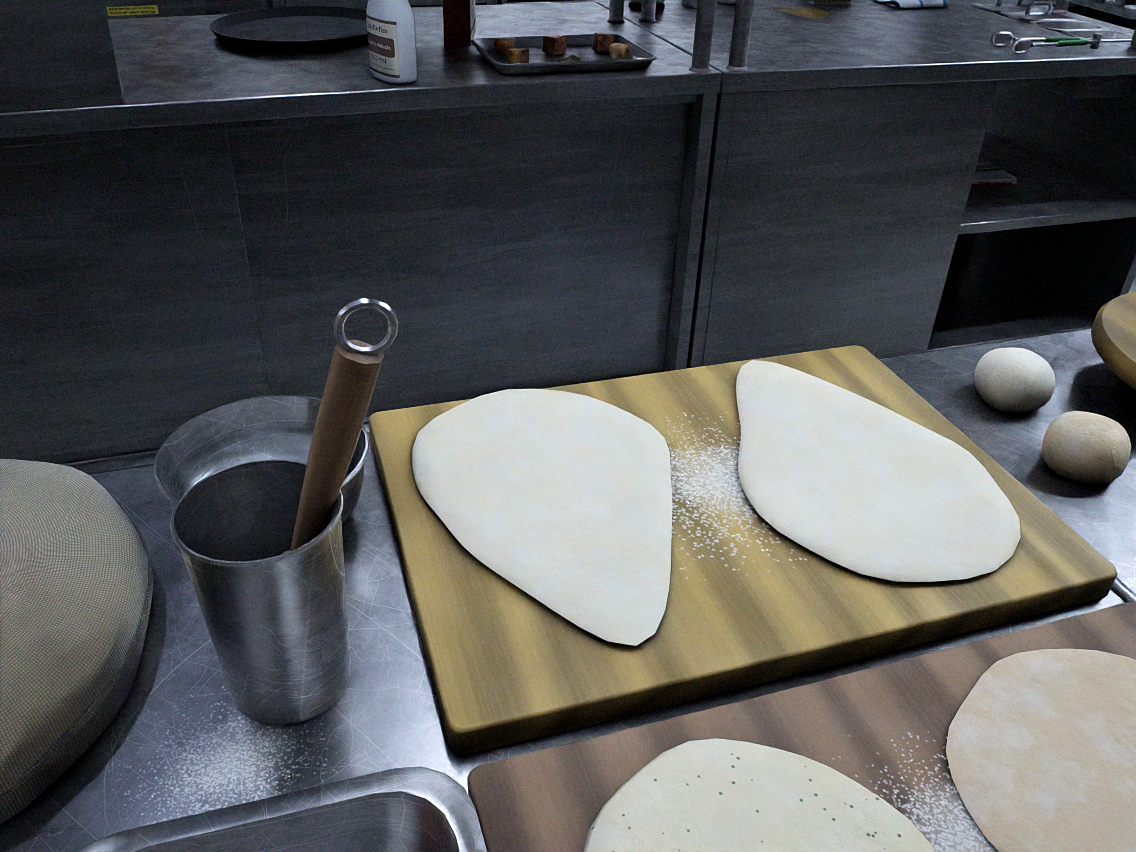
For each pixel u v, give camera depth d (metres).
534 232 1.810
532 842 0.416
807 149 1.831
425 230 1.741
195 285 1.647
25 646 0.459
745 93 1.728
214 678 0.513
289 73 1.602
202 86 1.521
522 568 0.554
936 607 0.545
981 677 0.498
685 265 1.893
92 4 1.340
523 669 0.499
